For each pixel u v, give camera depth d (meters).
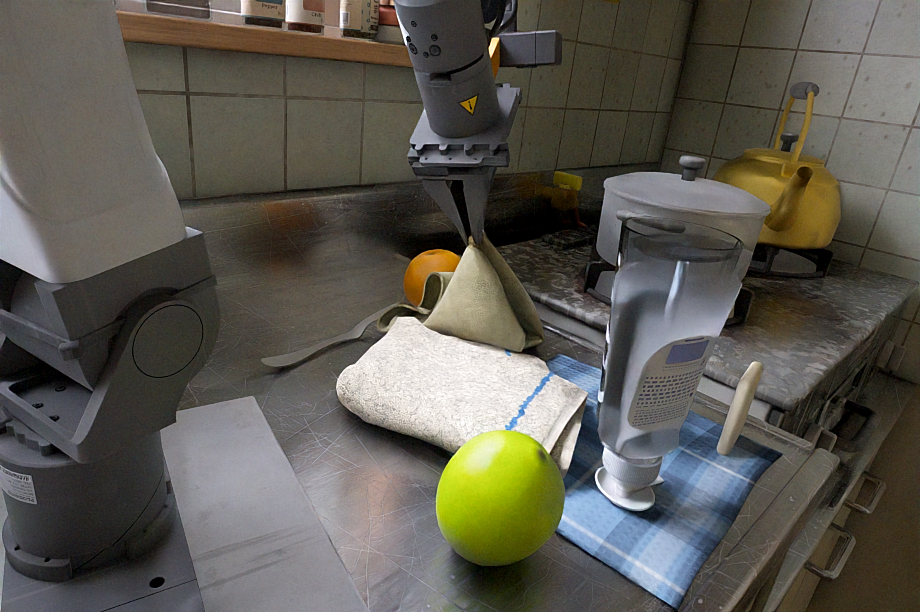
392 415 0.399
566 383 0.438
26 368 0.267
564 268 0.784
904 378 0.993
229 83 0.571
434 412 0.393
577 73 0.941
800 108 1.025
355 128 0.688
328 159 0.677
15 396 0.247
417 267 0.584
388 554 0.314
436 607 0.287
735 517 0.368
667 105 1.176
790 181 0.767
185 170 0.570
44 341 0.230
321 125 0.656
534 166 0.945
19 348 0.262
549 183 0.976
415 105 0.737
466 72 0.408
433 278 0.557
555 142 0.962
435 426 0.388
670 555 0.332
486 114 0.441
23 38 0.184
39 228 0.200
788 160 0.830
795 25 1.006
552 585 0.306
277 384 0.459
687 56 1.145
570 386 0.436
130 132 0.219
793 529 0.373
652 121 1.156
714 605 0.300
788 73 1.027
